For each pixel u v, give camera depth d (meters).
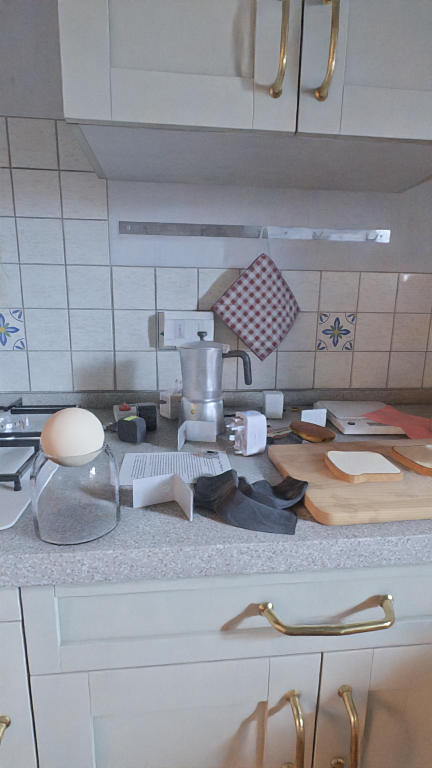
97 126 0.621
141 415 0.805
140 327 0.969
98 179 0.888
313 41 0.608
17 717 0.500
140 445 0.745
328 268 0.994
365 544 0.462
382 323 1.030
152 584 0.479
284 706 0.541
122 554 0.432
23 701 0.496
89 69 0.586
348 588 0.519
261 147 0.696
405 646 0.542
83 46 0.579
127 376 0.991
